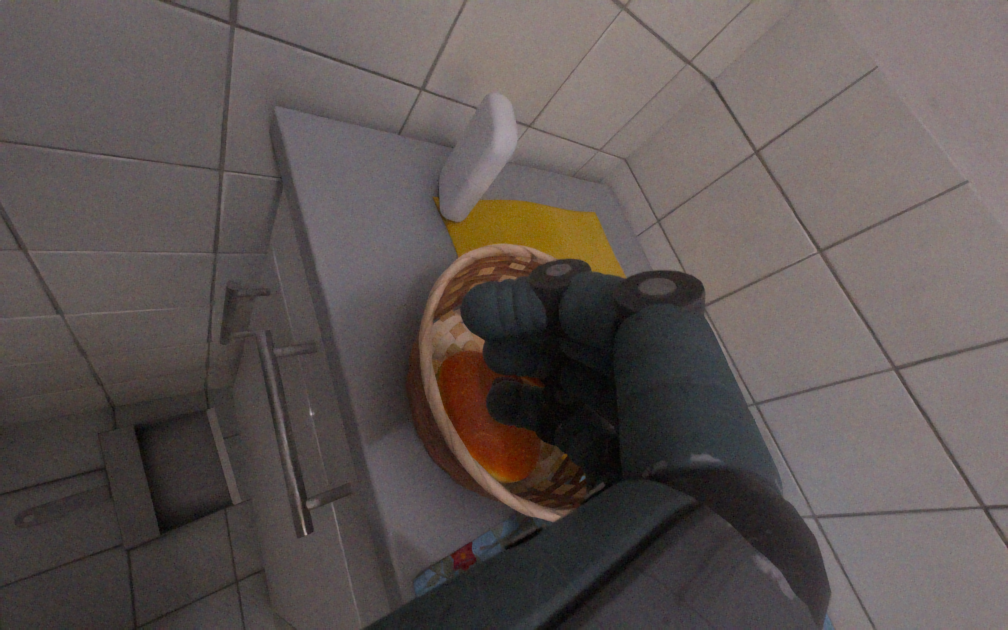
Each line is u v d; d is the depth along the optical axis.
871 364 0.441
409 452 0.260
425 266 0.336
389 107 0.383
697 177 0.557
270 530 0.663
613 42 0.409
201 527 0.811
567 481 0.328
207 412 0.895
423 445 0.267
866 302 0.438
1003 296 0.367
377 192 0.339
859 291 0.441
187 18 0.262
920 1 0.390
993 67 0.361
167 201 0.391
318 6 0.283
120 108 0.298
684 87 0.520
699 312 0.057
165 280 0.500
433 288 0.242
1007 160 0.361
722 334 0.555
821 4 0.440
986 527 0.390
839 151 0.442
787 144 0.476
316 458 0.388
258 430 0.646
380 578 0.288
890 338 0.427
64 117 0.290
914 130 0.398
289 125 0.314
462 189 0.336
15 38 0.241
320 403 0.357
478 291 0.077
